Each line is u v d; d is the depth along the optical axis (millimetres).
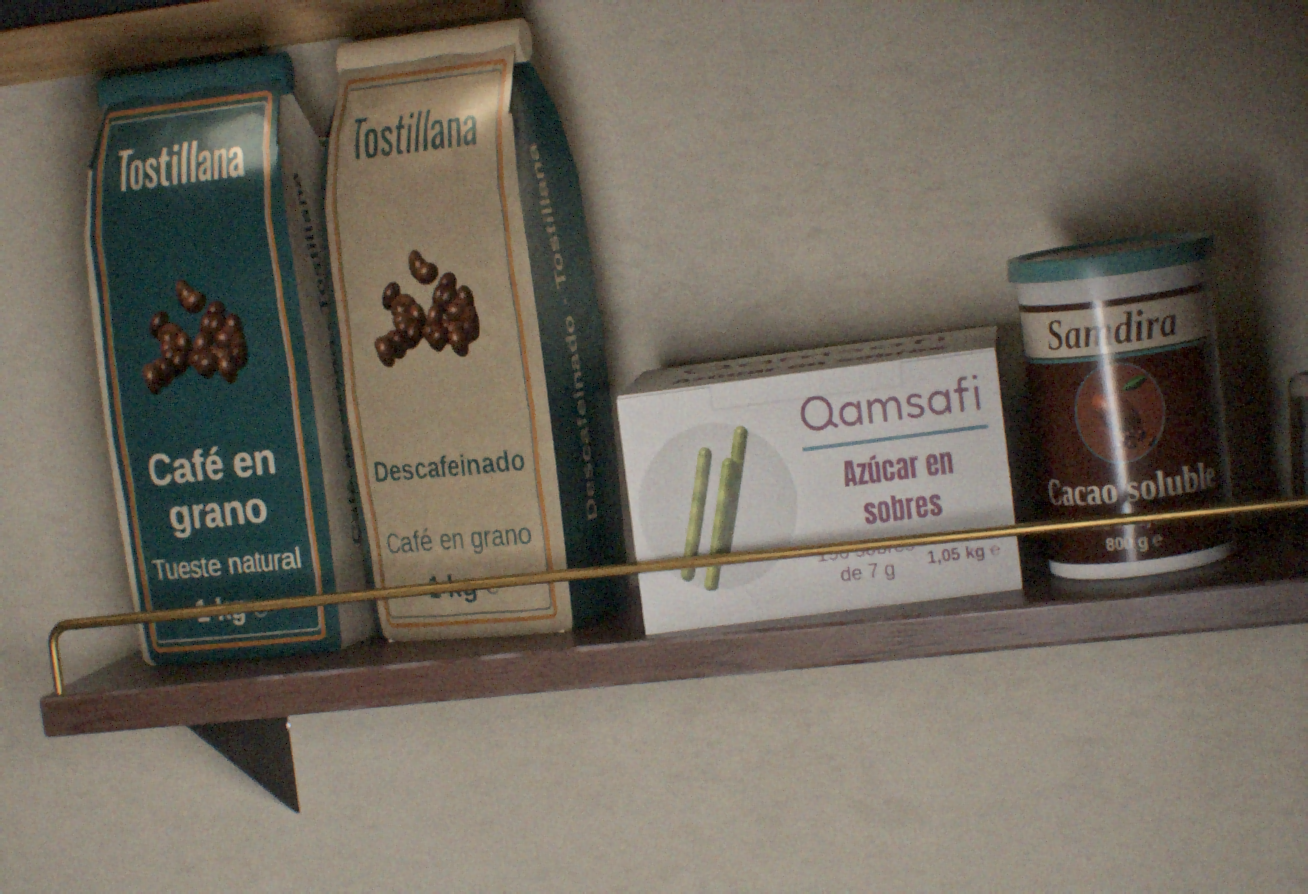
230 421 2143
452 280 2094
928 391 2022
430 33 2124
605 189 2217
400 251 2108
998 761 2198
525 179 2088
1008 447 2069
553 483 2088
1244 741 2159
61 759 2354
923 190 2168
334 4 2226
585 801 2267
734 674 2023
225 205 2131
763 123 2188
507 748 2276
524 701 2270
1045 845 2197
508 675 2055
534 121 2111
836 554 2036
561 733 2266
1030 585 2035
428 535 2126
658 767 2253
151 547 2173
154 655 2186
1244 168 2119
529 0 2215
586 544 2113
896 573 2034
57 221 2310
